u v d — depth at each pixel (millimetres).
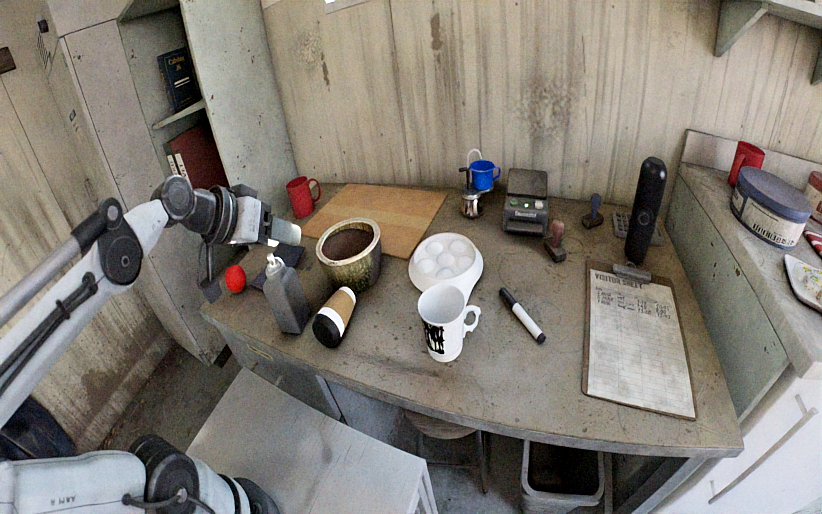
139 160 959
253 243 400
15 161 657
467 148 911
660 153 686
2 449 559
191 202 300
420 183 1032
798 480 332
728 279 431
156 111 953
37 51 664
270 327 632
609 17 582
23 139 679
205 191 329
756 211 387
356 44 851
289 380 711
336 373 533
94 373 1094
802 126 433
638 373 428
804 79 385
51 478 118
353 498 420
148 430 1186
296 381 693
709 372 388
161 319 1471
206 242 346
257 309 681
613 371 443
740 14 370
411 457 465
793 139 461
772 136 494
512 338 540
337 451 481
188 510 244
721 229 465
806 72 375
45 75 724
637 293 552
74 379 971
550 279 633
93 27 642
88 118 706
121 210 190
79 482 140
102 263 178
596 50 636
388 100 917
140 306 1418
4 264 641
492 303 609
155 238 256
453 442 1135
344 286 654
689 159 638
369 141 1016
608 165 770
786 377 265
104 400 1140
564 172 834
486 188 807
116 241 193
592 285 593
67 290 154
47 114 770
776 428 301
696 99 571
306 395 717
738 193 438
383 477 443
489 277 665
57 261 130
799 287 280
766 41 406
